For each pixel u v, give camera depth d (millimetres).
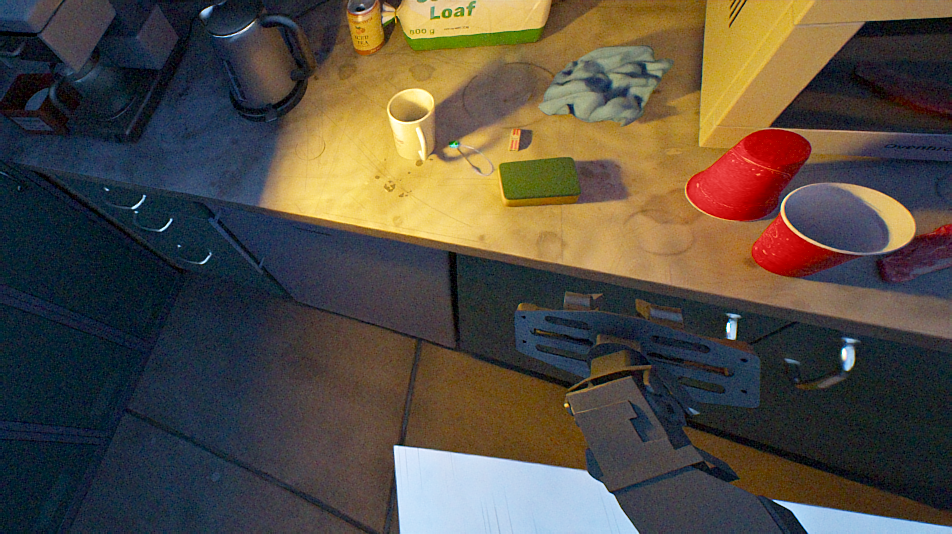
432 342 1536
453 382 1464
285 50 941
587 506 605
